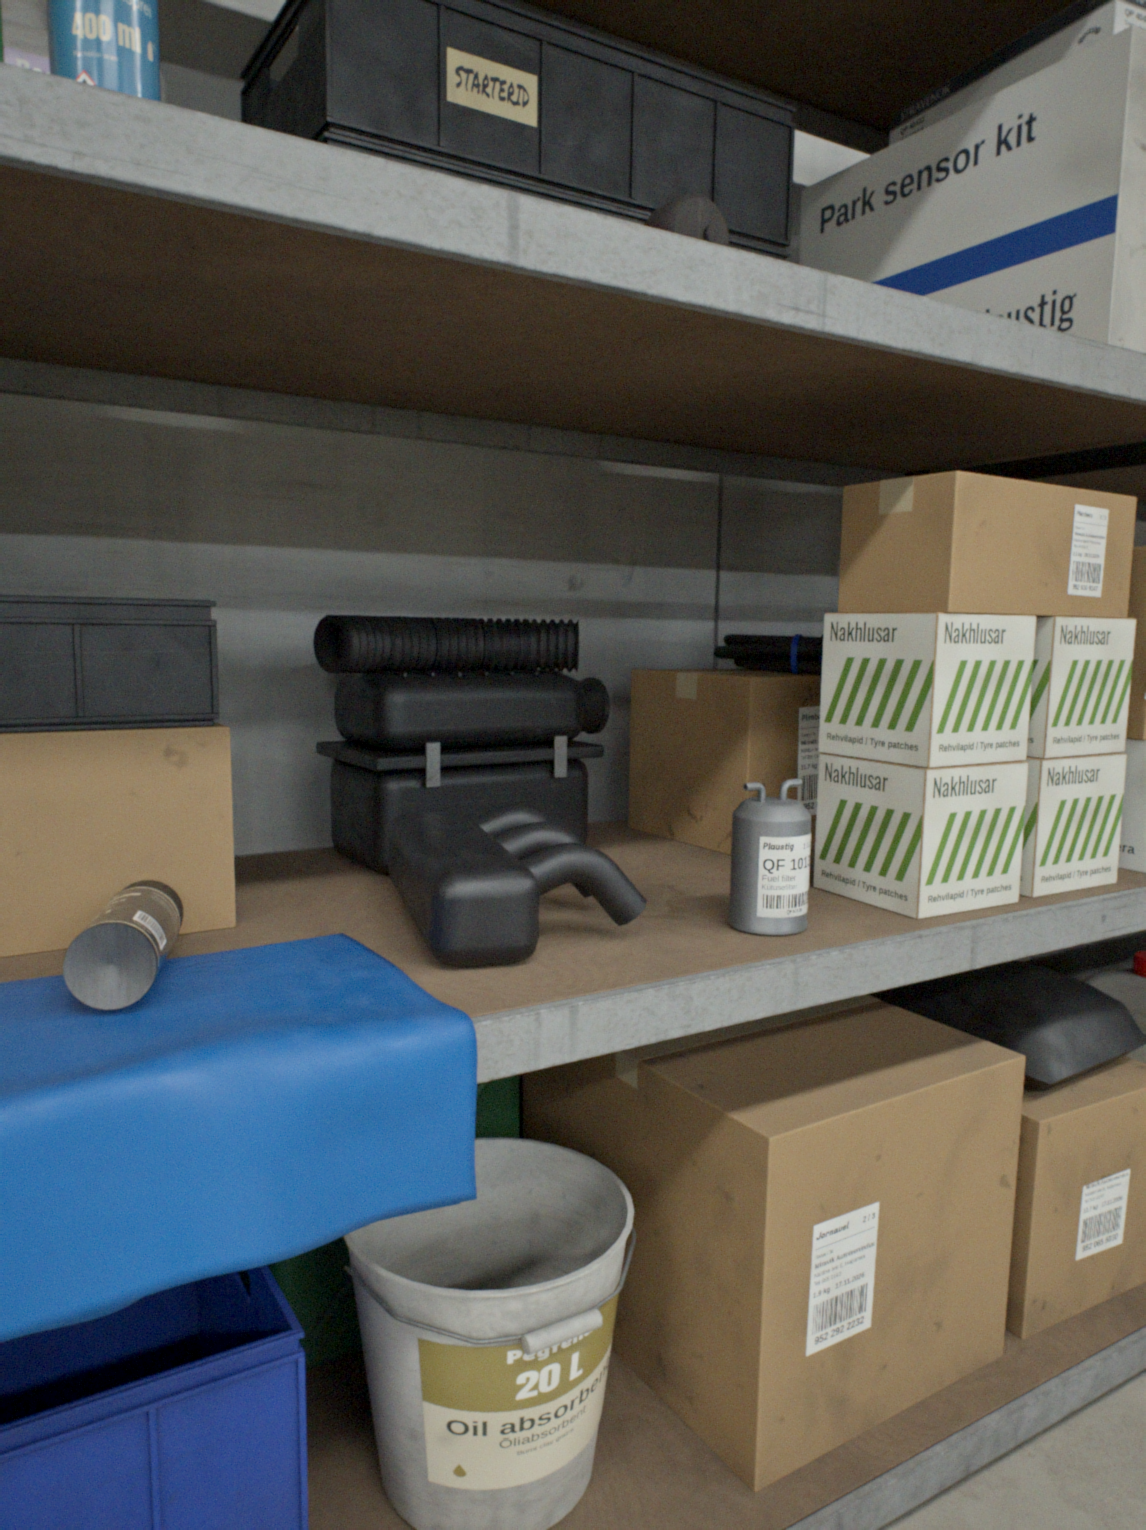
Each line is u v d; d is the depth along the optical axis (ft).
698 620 6.139
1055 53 4.117
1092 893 4.103
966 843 3.758
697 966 3.137
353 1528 3.559
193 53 4.420
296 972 3.001
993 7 4.723
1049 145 3.940
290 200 2.194
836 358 3.716
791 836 3.412
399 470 5.101
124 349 3.732
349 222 2.261
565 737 4.457
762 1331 3.646
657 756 5.098
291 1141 2.377
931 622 3.577
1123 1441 4.610
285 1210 2.357
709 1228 3.852
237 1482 2.911
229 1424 2.878
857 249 4.769
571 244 2.538
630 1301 4.319
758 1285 3.643
